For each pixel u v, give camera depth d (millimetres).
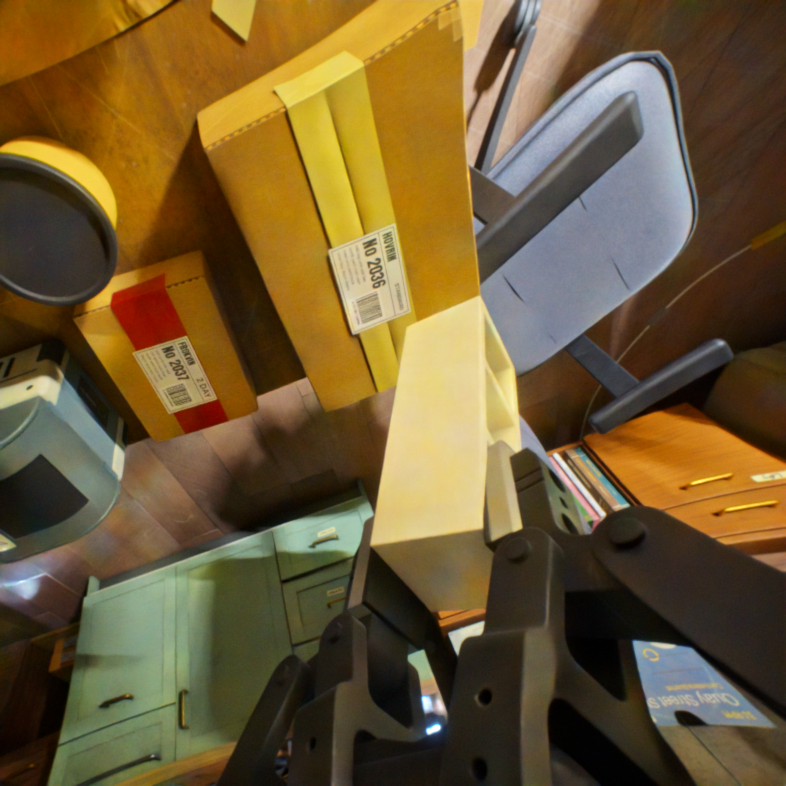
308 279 363
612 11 1150
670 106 847
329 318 389
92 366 496
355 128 300
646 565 71
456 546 113
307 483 2020
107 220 328
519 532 95
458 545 112
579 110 801
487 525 105
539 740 64
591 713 73
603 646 88
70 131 363
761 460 1706
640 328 1771
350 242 348
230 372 463
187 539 2129
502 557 93
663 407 2116
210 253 440
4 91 348
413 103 298
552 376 1856
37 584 2149
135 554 2132
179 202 406
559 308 1047
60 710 2282
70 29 334
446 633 1702
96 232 333
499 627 82
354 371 431
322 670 112
